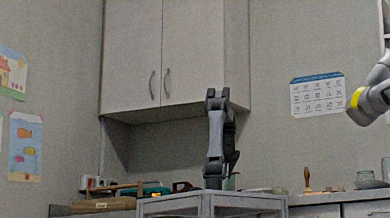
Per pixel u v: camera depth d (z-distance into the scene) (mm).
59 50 3664
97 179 3728
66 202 3550
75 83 3746
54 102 3572
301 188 3736
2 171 3183
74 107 3711
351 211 2984
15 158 3267
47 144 3481
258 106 3939
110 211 3376
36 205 3352
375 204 2962
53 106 3560
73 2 3827
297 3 4040
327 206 3021
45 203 3410
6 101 3266
